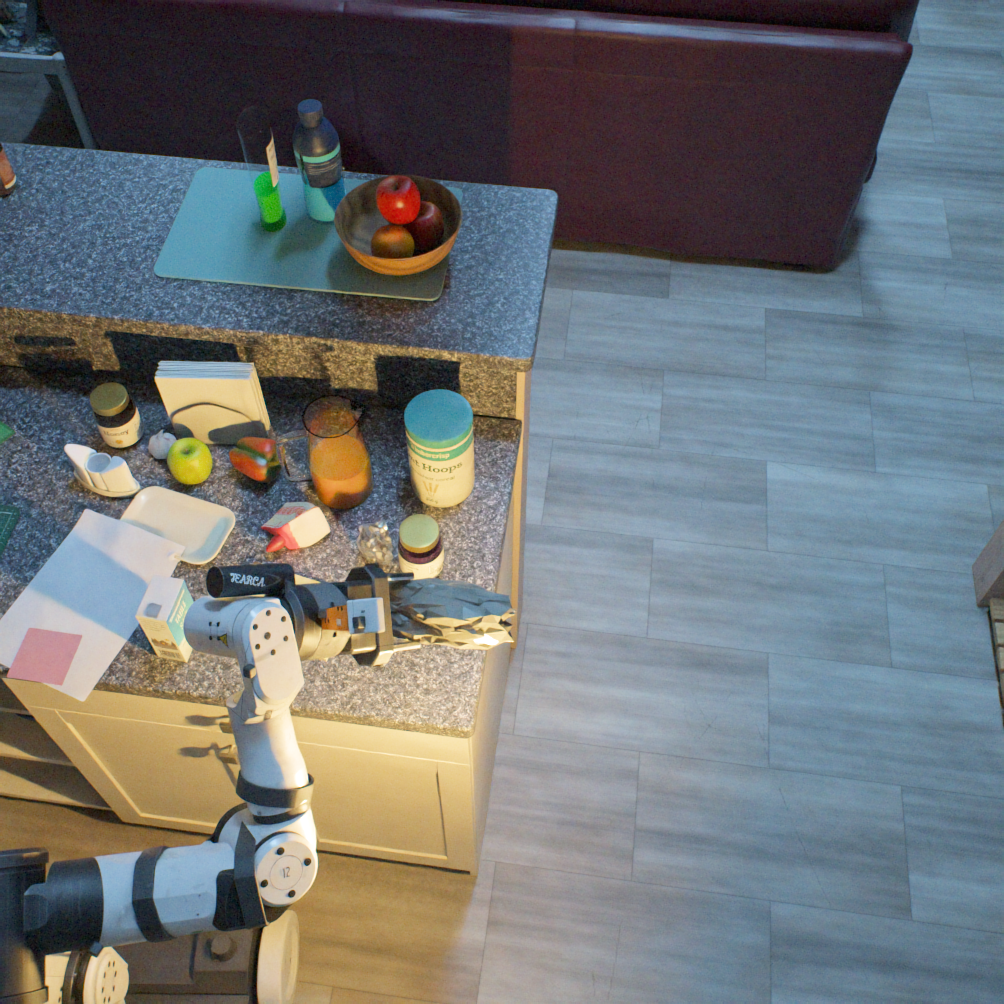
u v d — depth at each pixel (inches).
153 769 81.97
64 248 77.37
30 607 69.40
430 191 76.57
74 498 74.33
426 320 73.03
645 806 98.19
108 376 81.48
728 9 112.95
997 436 122.40
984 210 144.40
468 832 82.70
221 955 82.11
